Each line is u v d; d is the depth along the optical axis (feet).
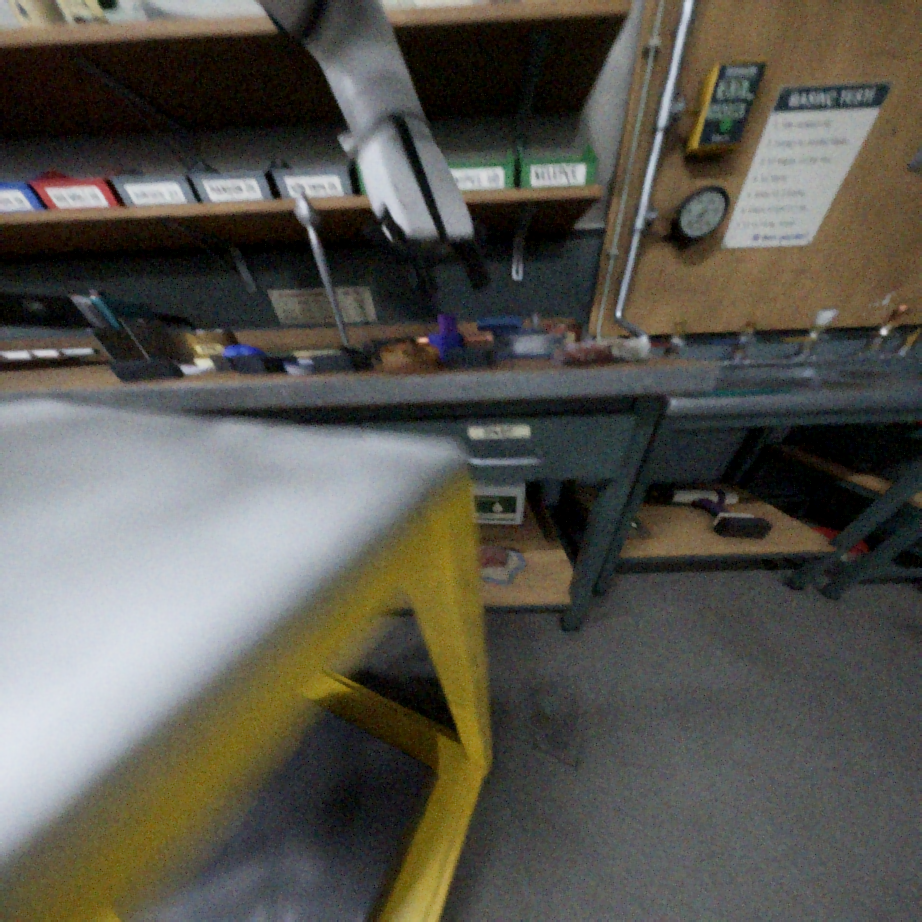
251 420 1.372
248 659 0.165
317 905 1.070
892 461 2.592
